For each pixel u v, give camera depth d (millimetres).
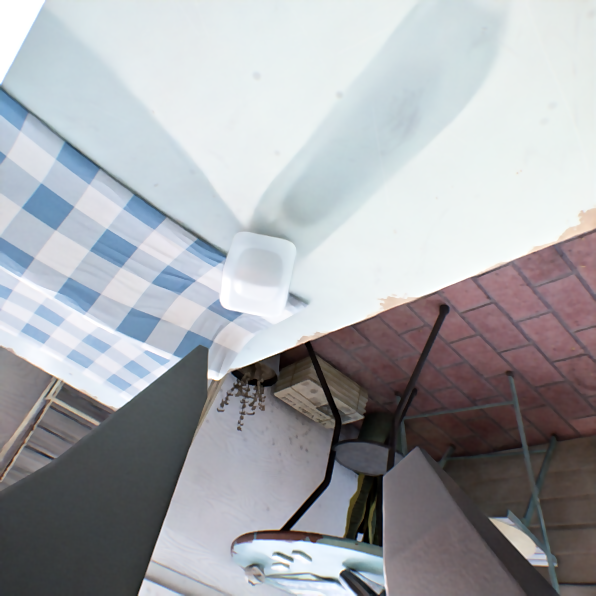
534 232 175
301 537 1039
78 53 164
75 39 161
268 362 1648
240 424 1635
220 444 1663
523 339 1509
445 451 2126
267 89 158
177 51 156
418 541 79
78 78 171
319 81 152
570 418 1754
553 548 1667
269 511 1706
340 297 222
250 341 264
